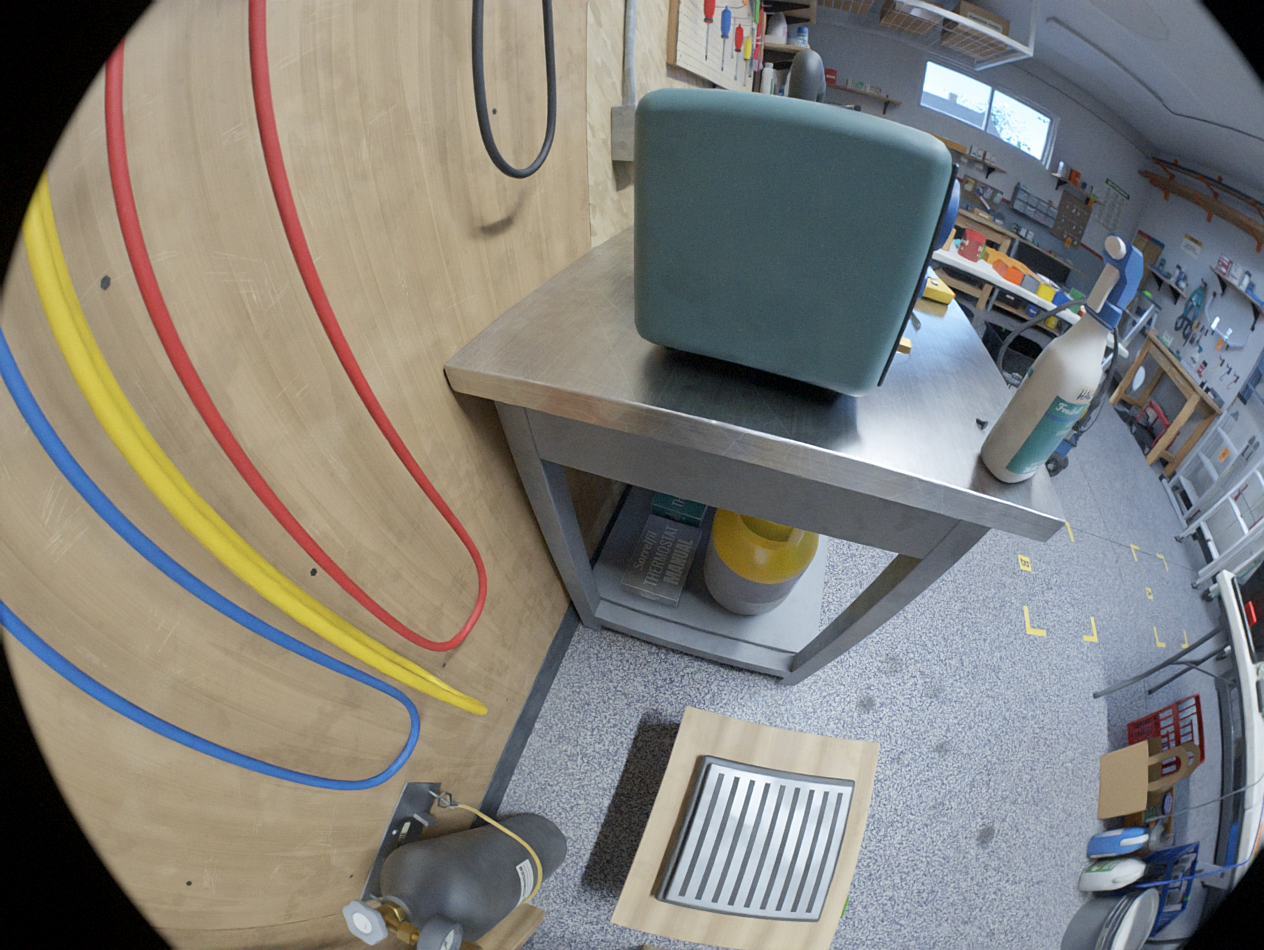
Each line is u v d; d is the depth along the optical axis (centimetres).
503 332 41.9
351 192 19.7
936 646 103.0
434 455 40.6
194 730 9.7
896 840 64.0
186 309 10.1
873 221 22.2
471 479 48.7
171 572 8.5
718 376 37.3
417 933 14.7
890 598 51.5
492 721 64.7
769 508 44.9
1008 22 86.3
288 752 19.5
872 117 17.8
